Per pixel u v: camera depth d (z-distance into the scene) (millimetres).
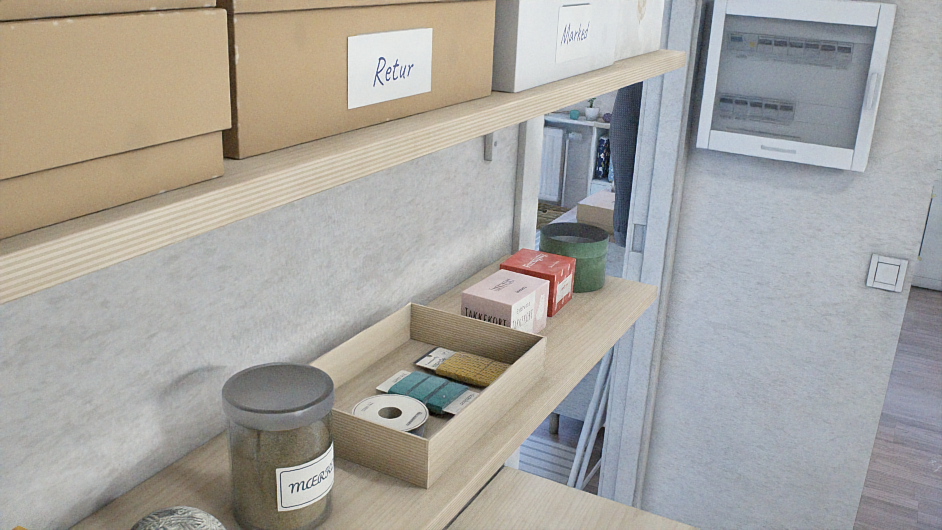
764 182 2223
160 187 415
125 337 719
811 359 2293
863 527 2871
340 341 1012
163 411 776
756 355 2363
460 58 678
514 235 1395
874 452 3324
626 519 1401
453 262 1231
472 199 1245
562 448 3260
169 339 765
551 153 5874
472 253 1280
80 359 681
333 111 552
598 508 1426
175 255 752
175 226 406
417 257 1136
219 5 458
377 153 547
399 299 1115
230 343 840
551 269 1155
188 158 427
